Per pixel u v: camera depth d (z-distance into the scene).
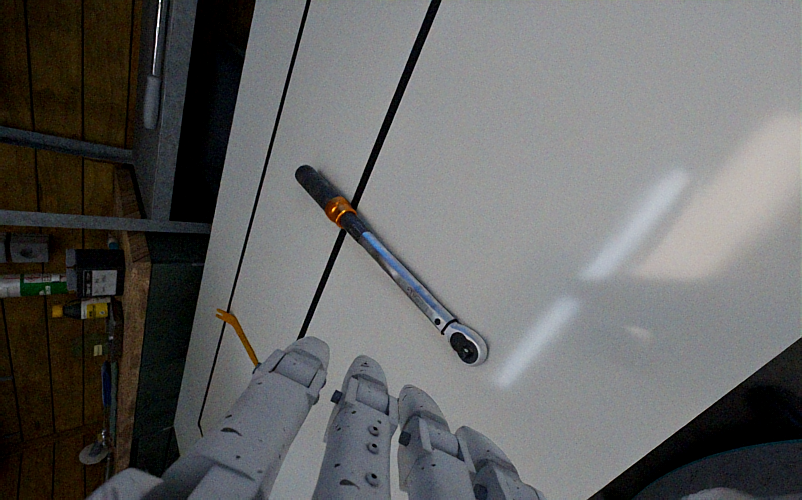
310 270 0.414
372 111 0.325
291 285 0.451
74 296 1.169
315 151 0.402
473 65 0.242
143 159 0.842
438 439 0.076
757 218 0.142
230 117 1.030
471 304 0.246
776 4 0.138
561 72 0.199
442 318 0.247
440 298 0.267
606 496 0.832
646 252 0.170
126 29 0.852
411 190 0.288
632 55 0.174
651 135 0.168
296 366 0.073
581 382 0.193
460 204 0.252
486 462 0.082
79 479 1.380
